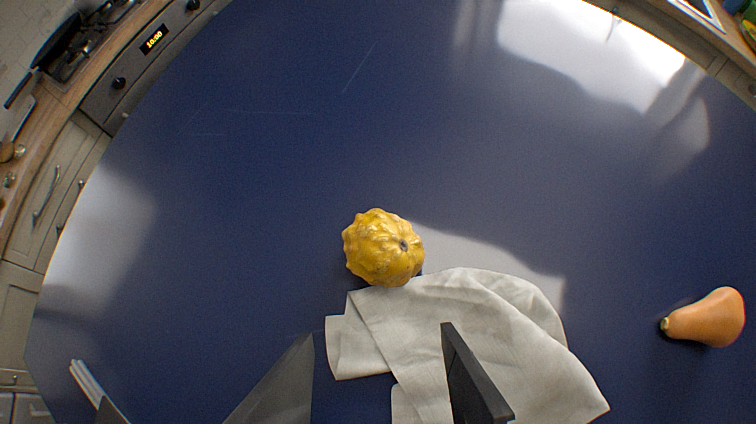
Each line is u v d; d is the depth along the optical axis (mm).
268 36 456
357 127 362
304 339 118
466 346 95
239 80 424
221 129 392
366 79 389
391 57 399
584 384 208
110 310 317
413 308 268
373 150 348
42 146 520
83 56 614
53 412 262
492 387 65
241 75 428
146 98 454
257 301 302
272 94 401
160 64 786
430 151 339
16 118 611
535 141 328
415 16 430
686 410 186
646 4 511
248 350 284
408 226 253
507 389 226
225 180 360
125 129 434
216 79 435
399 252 235
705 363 199
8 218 460
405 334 263
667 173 291
